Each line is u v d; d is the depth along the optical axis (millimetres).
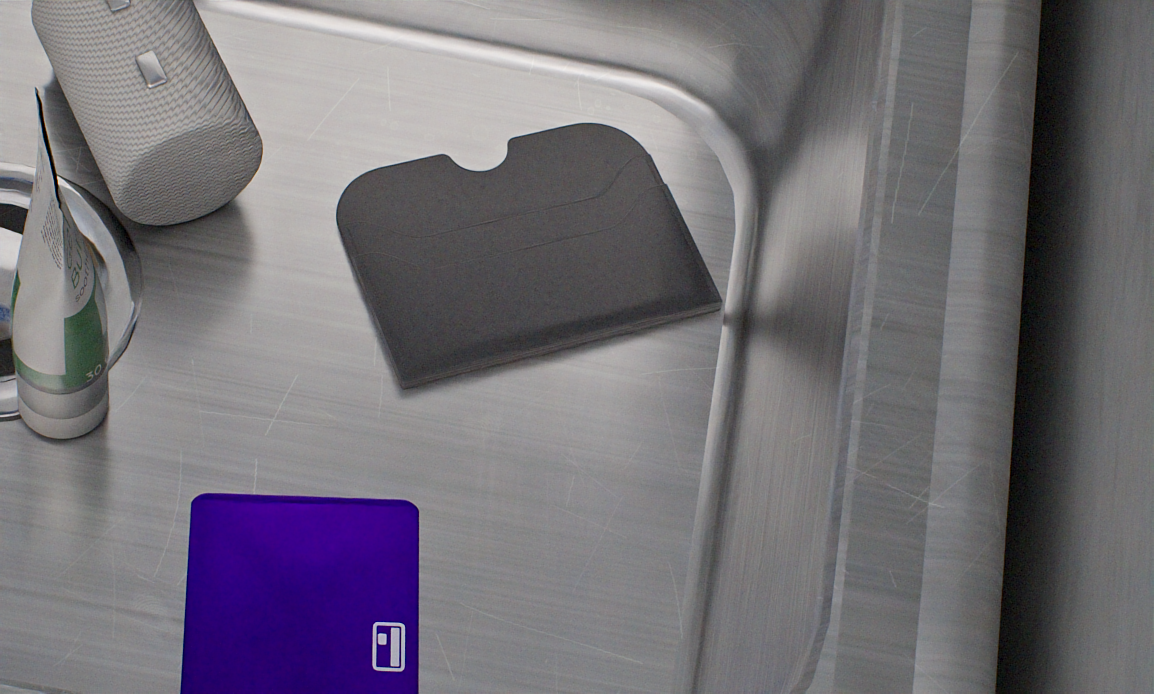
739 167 874
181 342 816
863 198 681
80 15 827
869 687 603
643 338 835
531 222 851
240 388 810
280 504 789
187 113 805
